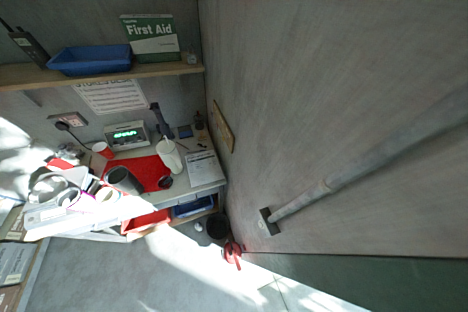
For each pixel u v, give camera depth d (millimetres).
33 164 988
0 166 924
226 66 473
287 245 375
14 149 801
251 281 1247
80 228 763
